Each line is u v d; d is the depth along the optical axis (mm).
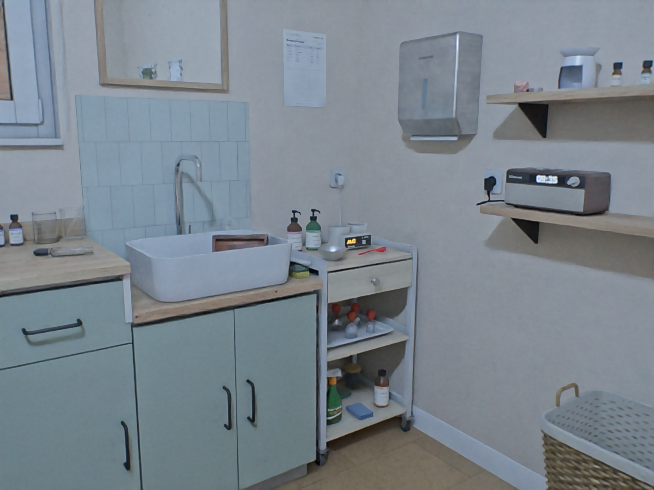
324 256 2085
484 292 2041
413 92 2049
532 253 1860
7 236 1759
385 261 2141
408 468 2116
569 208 1562
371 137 2464
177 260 1582
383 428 2404
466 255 2092
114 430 1560
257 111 2212
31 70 1791
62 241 1783
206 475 1754
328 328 2351
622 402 1611
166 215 2055
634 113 1550
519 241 1897
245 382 1784
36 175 1796
